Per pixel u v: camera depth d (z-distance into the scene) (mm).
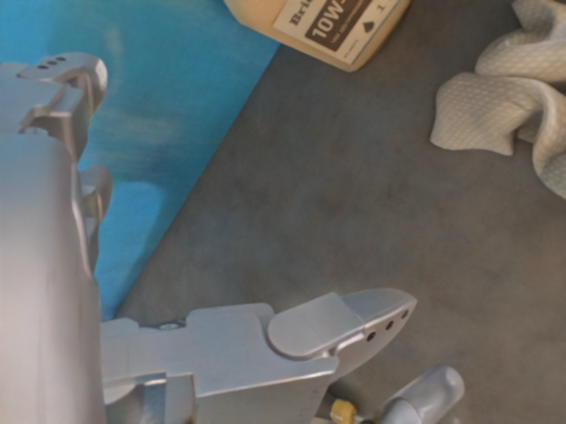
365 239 436
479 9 352
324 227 476
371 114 430
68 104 125
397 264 409
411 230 398
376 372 428
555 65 275
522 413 331
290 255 516
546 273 318
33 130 109
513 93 283
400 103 406
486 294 350
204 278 653
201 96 532
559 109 270
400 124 406
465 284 362
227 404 88
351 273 449
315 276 487
